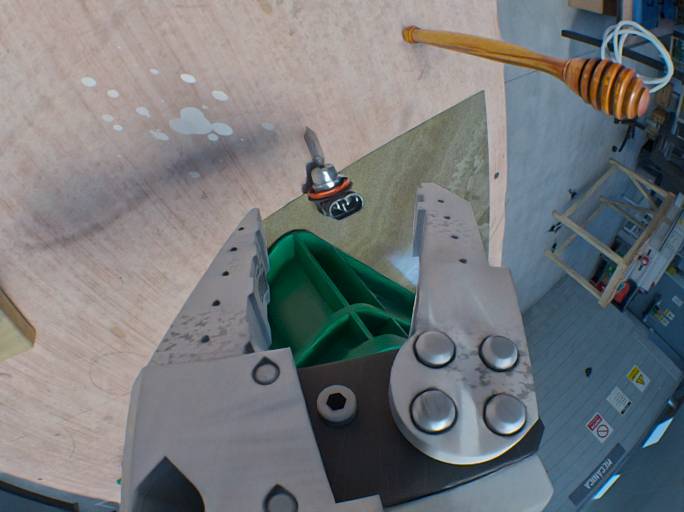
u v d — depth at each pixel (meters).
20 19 0.080
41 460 0.246
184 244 0.210
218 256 0.084
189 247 0.213
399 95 0.221
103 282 0.192
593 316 3.304
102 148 0.147
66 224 0.157
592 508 3.313
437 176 0.288
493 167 0.323
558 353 3.189
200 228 0.209
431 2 0.183
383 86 0.211
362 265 0.301
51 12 0.089
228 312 0.067
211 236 0.217
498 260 0.457
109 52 0.120
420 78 0.219
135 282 0.205
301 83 0.184
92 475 0.308
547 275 3.306
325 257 0.266
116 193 0.166
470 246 0.079
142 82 0.139
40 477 0.260
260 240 0.095
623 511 2.388
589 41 1.175
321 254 0.268
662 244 1.879
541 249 2.743
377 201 0.271
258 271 0.086
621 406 2.536
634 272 2.223
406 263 0.343
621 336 3.014
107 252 0.182
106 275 0.190
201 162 0.184
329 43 0.175
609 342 3.034
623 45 1.052
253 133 0.190
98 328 0.208
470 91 0.248
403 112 0.232
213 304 0.070
